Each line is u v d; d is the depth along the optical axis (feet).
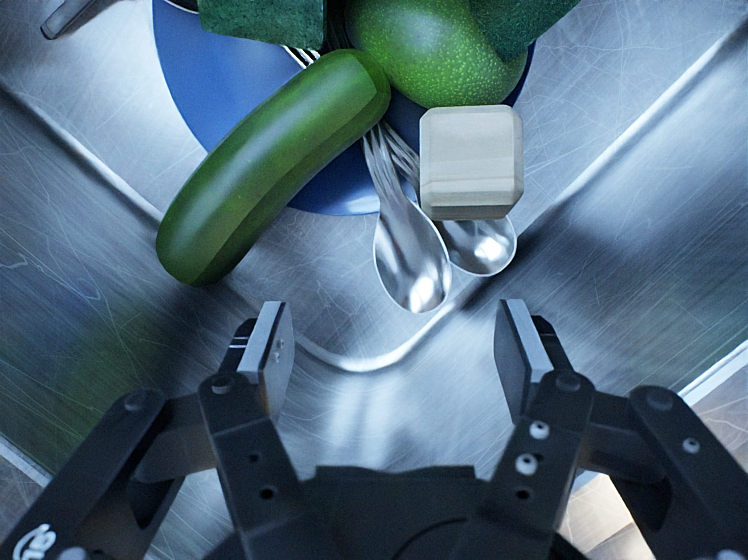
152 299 0.901
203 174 0.831
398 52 0.741
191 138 1.007
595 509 0.501
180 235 0.846
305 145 0.786
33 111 1.022
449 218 0.854
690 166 0.703
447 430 0.755
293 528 0.265
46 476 0.583
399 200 0.907
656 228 0.671
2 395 0.610
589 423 0.380
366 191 0.954
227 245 0.860
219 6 0.739
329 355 1.114
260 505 0.288
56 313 0.744
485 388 0.749
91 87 0.999
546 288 0.805
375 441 0.894
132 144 1.024
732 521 0.285
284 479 0.303
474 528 0.262
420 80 0.750
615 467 0.388
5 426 0.588
